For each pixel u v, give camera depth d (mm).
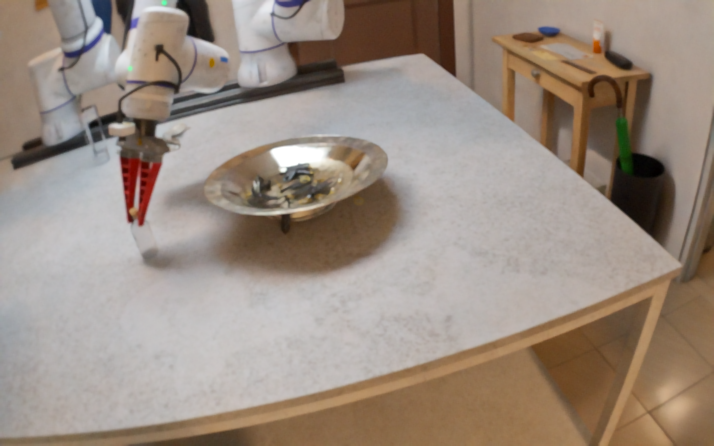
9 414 486
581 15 2117
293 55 2869
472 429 1205
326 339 680
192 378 608
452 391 1316
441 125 1263
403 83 1541
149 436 554
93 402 546
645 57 1808
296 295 759
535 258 814
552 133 2520
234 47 2703
